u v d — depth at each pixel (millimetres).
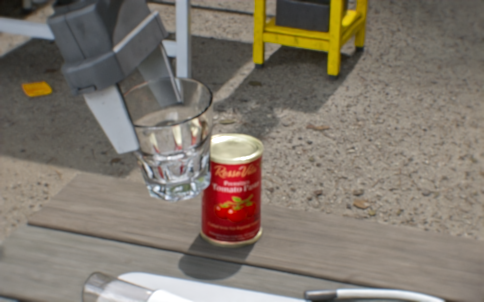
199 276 1211
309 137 3394
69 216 1332
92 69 866
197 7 4607
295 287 1193
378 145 3352
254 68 3951
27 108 3573
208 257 1257
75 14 867
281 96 3705
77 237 1286
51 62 3971
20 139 3350
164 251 1259
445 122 3528
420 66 3999
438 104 3667
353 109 3614
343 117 3551
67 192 1391
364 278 1213
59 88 3740
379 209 2971
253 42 4211
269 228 1313
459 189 3090
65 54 889
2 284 1189
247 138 1280
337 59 3809
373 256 1257
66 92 3708
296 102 3662
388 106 3643
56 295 1170
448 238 1299
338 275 1218
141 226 1313
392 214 2946
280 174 3159
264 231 1306
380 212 2956
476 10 4636
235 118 3528
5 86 3749
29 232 1294
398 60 4054
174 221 1325
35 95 3667
